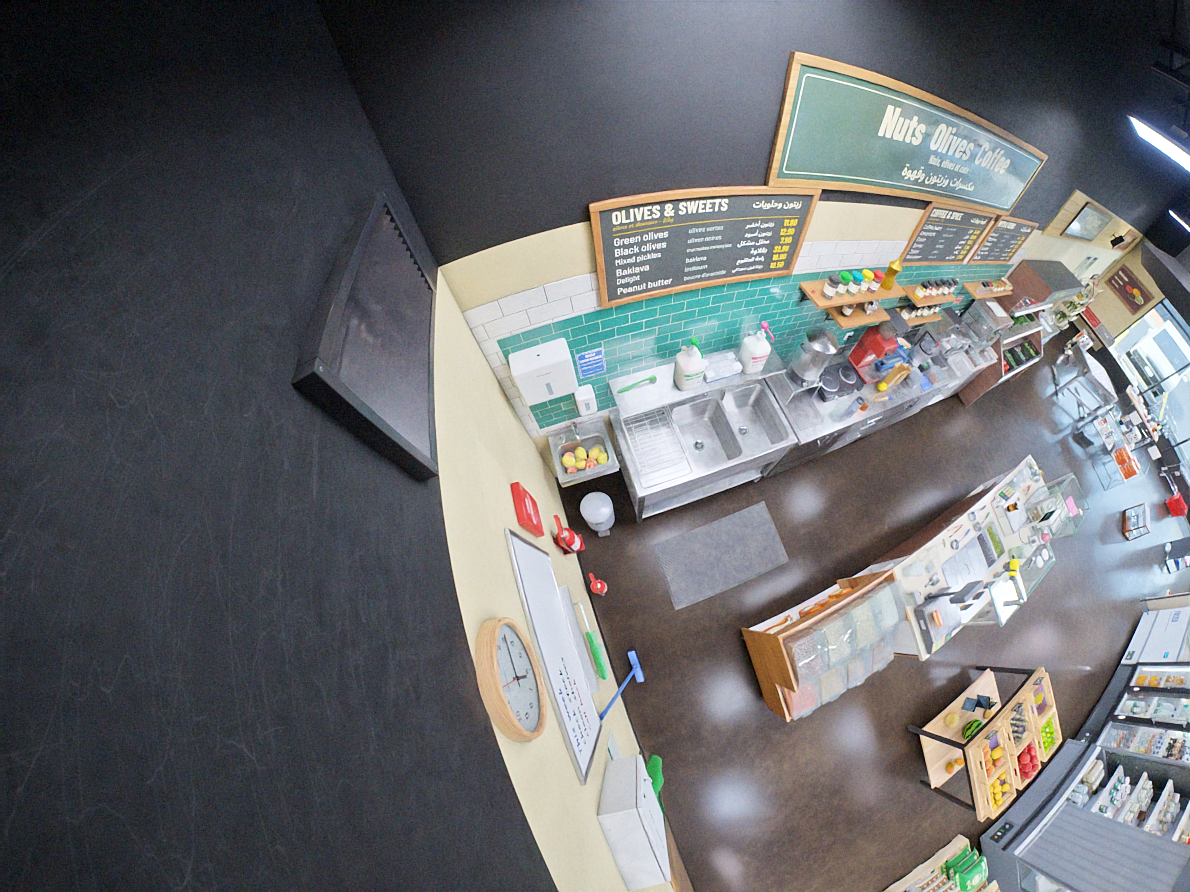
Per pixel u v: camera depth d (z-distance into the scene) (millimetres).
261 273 269
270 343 288
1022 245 1578
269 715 156
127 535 96
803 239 1391
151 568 109
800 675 1674
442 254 1063
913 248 1548
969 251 1612
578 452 2437
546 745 697
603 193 1046
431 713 379
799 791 1830
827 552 2750
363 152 542
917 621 1634
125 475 102
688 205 1151
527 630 972
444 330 1049
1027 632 1937
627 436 2294
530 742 626
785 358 2444
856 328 2311
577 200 1047
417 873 174
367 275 503
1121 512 2081
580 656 1449
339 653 276
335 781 176
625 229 1199
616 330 1726
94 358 80
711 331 1936
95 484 79
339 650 278
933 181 1063
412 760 289
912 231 1426
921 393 2360
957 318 2086
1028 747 953
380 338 526
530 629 985
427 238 982
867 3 395
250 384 251
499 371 1728
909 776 1652
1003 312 2157
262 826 90
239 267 231
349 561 360
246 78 165
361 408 424
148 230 110
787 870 1450
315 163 363
